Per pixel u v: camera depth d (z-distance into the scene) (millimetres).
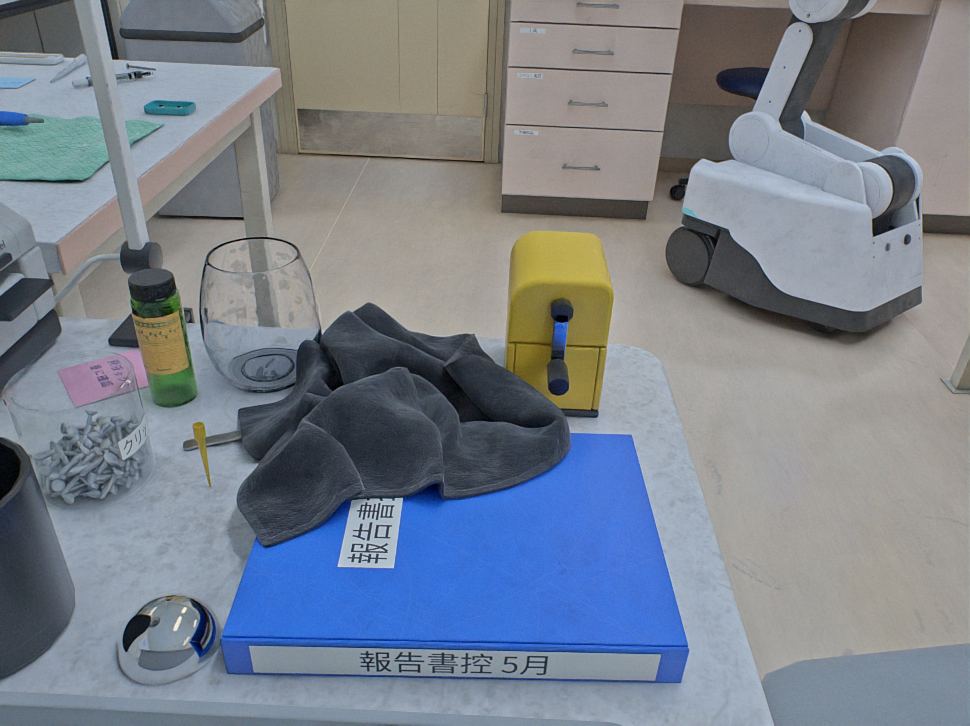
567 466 495
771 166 2251
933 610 1368
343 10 3131
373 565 417
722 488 1625
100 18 549
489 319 2213
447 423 509
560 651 379
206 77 1230
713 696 387
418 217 2858
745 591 1388
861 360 2097
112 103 572
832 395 1944
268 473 458
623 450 511
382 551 426
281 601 395
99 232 744
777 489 1629
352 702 377
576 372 567
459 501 463
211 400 586
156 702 318
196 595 429
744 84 2773
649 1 2475
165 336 546
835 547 1491
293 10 3136
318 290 2327
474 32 3159
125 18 2407
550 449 493
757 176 2204
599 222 2885
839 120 3142
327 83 3281
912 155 2705
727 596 443
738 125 2299
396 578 411
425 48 3197
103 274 2362
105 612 417
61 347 642
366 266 2482
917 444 1783
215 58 2474
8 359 578
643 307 2313
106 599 424
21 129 938
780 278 2157
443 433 505
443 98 3299
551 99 2643
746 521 1543
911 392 1970
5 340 573
